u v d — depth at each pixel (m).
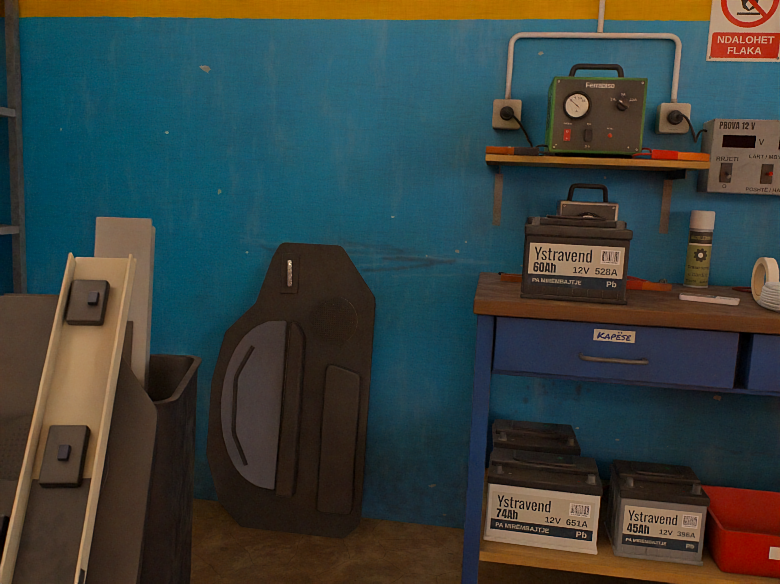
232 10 2.248
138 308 1.177
